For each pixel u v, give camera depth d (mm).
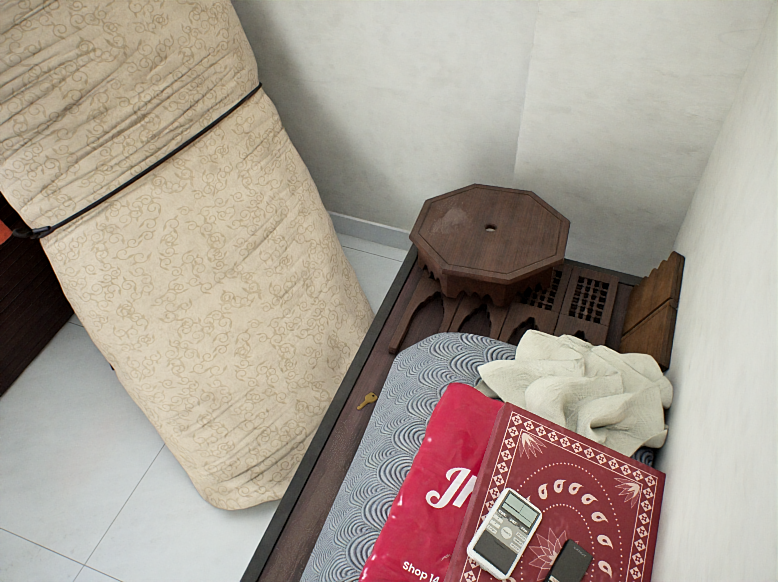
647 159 1603
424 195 2098
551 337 1249
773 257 798
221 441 1610
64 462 1808
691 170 1581
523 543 930
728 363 868
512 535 933
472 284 1536
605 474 1034
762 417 679
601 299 1605
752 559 599
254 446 1621
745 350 807
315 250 1767
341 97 1943
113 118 1474
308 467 1345
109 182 1504
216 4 1597
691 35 1367
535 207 1670
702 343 1059
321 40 1829
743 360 804
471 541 935
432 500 1024
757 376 732
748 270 899
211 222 1614
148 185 1542
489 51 1673
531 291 1574
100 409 1913
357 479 1170
